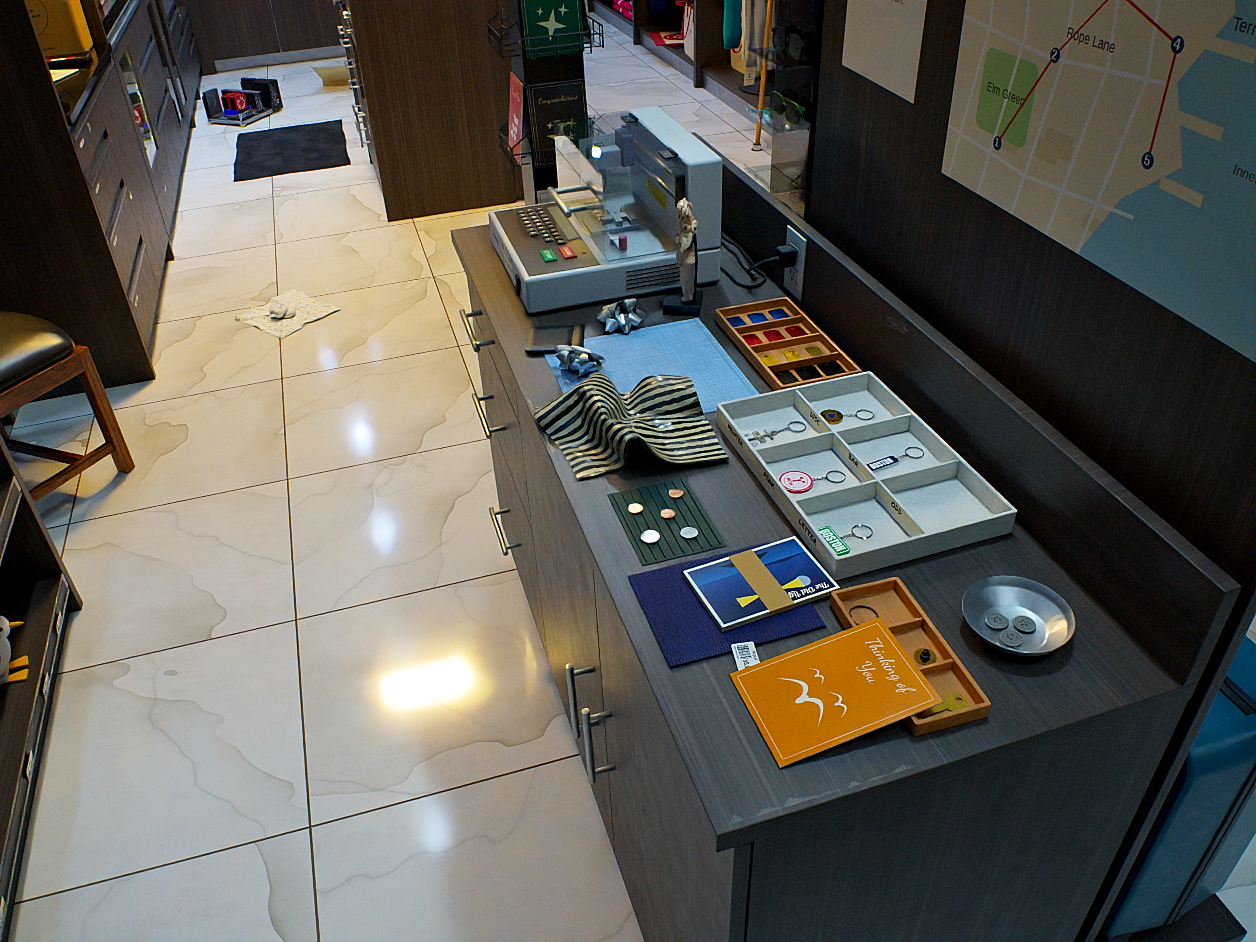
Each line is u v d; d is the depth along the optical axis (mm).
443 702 2193
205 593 2507
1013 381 1259
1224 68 859
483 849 1893
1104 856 1201
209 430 3124
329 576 2544
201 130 5761
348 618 2418
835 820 947
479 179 4485
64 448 3071
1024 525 1225
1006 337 1254
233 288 3970
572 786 2004
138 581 2552
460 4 4042
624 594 1155
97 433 3134
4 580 2355
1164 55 920
